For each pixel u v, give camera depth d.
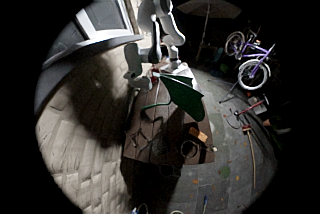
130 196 0.273
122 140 0.393
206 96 1.146
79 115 0.135
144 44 0.634
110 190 0.158
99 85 0.222
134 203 0.267
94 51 0.126
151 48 0.226
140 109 0.450
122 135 0.403
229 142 0.665
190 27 1.828
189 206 0.307
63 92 0.071
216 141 0.725
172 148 0.304
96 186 0.105
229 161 0.527
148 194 0.458
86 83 0.154
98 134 0.218
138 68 0.273
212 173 0.513
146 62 0.297
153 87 0.554
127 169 0.372
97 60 0.173
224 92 1.154
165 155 0.289
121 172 0.302
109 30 0.192
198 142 0.299
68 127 0.089
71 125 0.101
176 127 0.359
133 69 0.264
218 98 1.090
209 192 0.371
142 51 0.243
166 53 3.064
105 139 0.255
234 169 0.438
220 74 1.342
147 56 0.253
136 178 0.454
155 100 0.474
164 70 0.703
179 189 0.477
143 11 0.102
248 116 0.767
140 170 0.575
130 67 0.254
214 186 0.400
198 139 0.308
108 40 0.162
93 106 0.201
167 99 0.466
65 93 0.079
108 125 0.288
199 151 0.281
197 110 0.307
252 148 0.453
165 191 0.478
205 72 1.616
